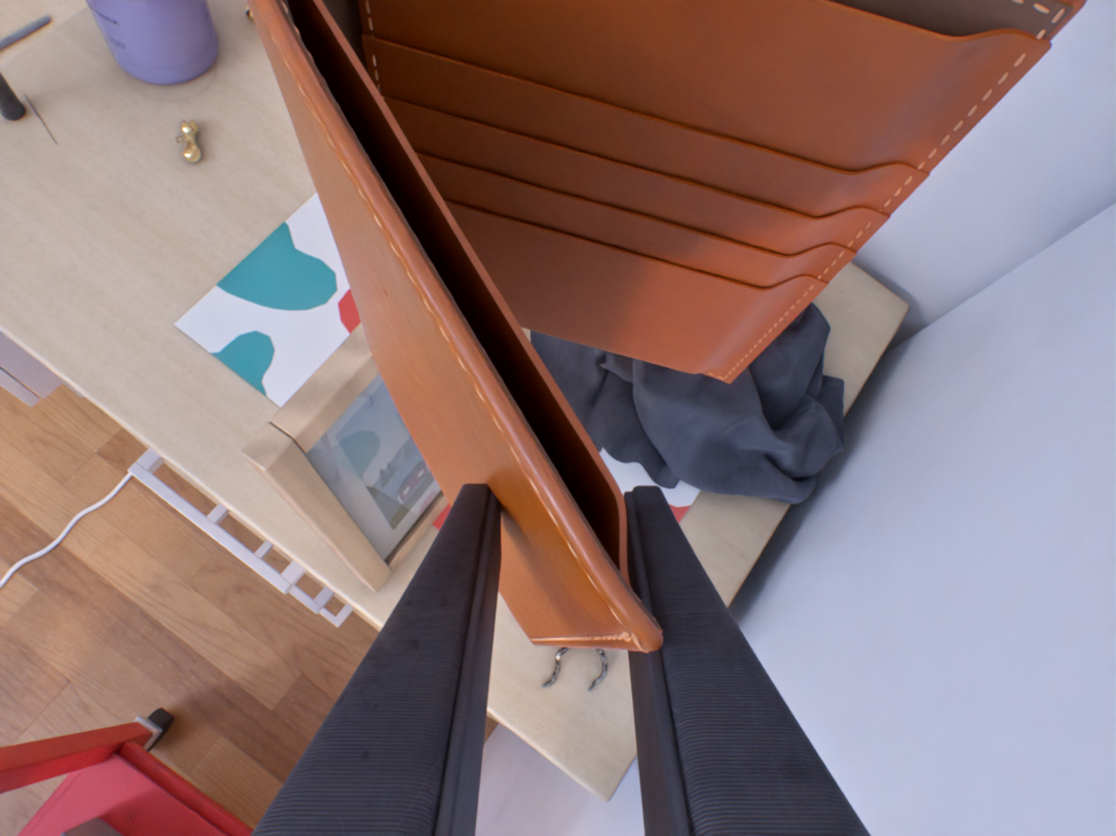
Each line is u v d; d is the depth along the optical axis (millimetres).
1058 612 274
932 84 100
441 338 74
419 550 503
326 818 55
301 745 1187
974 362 499
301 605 1246
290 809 56
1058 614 274
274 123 576
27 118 542
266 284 536
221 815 966
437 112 125
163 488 544
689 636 74
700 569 84
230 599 1230
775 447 525
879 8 96
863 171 117
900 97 102
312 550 491
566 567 75
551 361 556
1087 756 223
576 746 485
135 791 943
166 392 503
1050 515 317
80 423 1268
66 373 496
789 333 593
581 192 136
